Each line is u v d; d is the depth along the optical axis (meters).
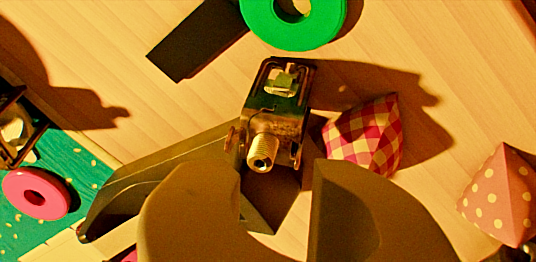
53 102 0.386
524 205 0.306
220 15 0.297
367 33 0.292
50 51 0.354
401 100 0.316
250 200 0.305
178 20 0.314
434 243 0.123
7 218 0.507
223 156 0.322
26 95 0.387
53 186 0.439
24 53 0.360
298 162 0.274
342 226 0.155
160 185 0.154
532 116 0.302
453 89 0.303
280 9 0.293
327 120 0.337
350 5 0.283
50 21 0.337
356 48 0.299
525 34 0.272
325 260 0.168
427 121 0.321
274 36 0.296
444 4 0.271
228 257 0.114
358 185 0.154
